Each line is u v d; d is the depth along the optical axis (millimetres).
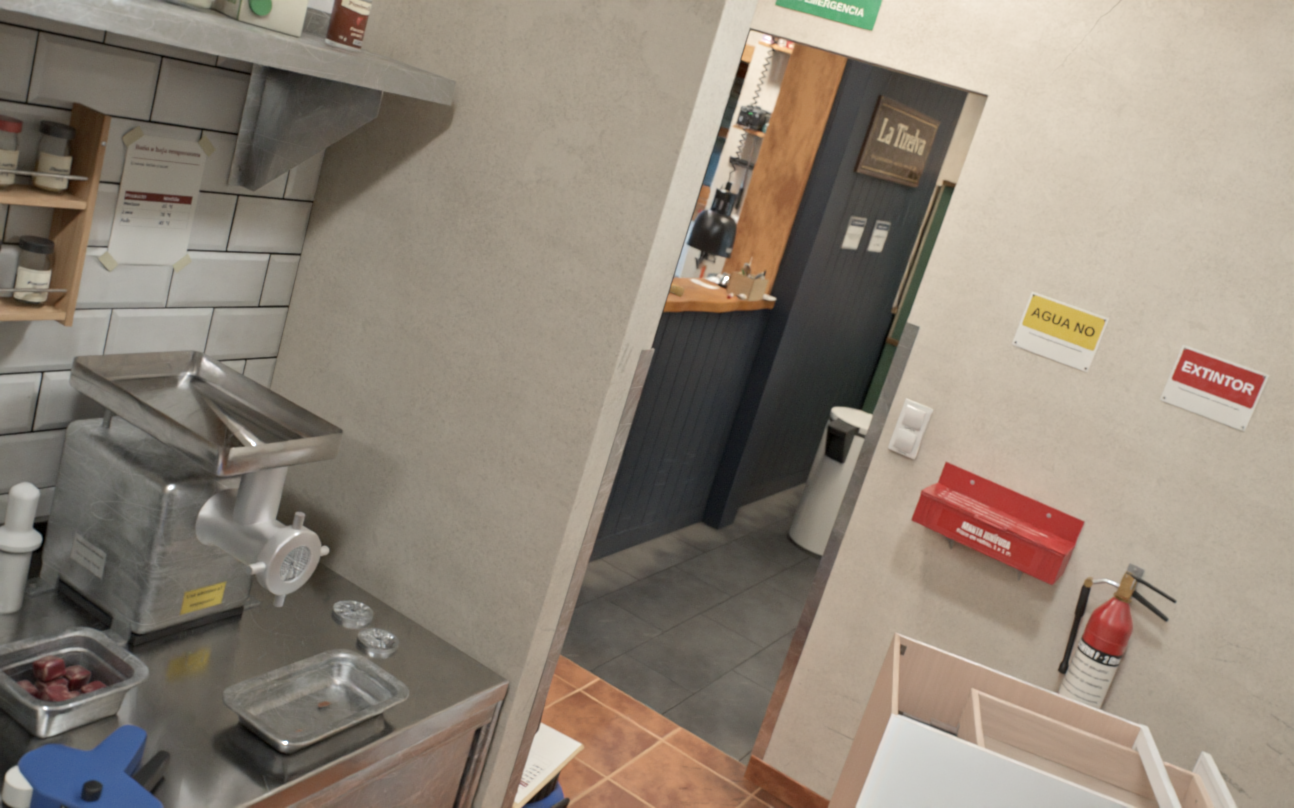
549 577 1997
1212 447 2991
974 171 3240
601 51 1886
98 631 1680
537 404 1988
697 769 3655
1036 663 3238
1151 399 3054
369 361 2166
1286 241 2883
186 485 1750
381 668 1861
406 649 2018
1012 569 3254
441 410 2090
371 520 2187
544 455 1987
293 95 1974
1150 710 3101
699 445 5444
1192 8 2953
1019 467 3228
